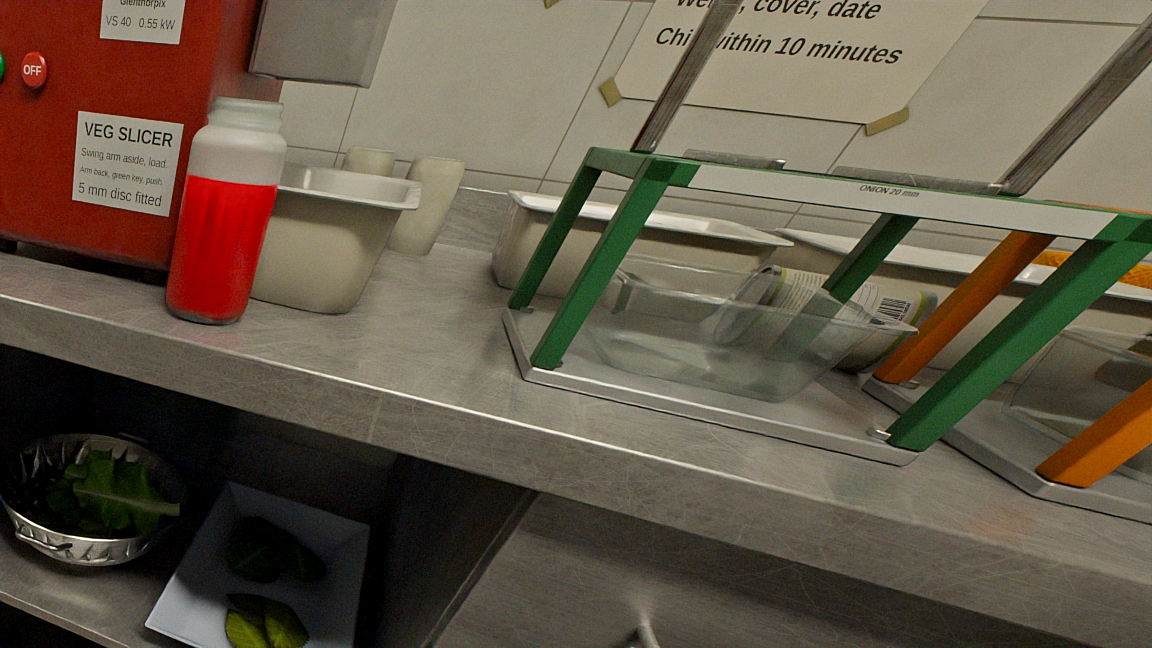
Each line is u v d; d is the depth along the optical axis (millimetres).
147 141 510
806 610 394
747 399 436
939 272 557
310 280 541
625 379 448
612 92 796
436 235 835
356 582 824
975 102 677
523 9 794
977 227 722
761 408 423
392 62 878
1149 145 643
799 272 547
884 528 340
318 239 518
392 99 900
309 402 450
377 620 785
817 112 729
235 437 1222
